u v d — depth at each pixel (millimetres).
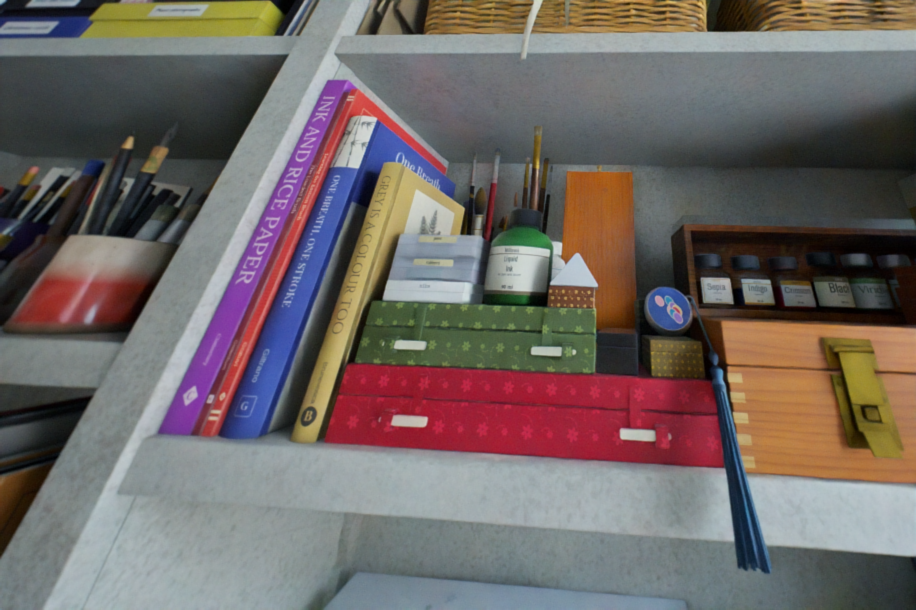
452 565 383
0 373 228
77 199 344
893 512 178
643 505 184
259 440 210
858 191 560
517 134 505
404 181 301
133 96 443
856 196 556
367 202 311
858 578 364
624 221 430
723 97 399
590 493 187
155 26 408
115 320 285
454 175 608
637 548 382
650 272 517
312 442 210
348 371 226
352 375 225
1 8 437
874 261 421
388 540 395
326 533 364
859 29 357
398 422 209
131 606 213
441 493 190
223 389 223
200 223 265
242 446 204
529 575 377
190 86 417
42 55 372
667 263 522
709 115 437
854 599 358
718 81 371
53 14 431
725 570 372
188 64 376
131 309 294
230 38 369
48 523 188
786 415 202
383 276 274
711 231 379
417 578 369
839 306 341
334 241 274
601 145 529
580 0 397
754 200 561
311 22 366
